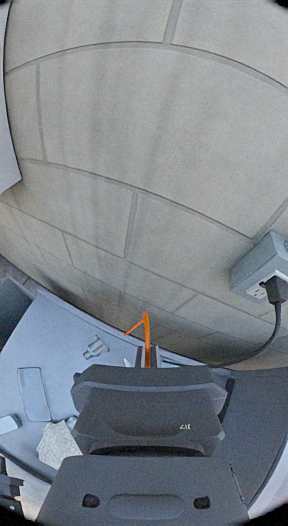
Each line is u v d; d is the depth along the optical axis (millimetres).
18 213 467
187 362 397
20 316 945
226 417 270
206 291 367
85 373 101
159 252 331
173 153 177
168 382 90
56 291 1176
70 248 485
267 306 313
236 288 237
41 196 344
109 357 396
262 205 172
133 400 76
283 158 118
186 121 140
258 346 517
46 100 155
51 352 369
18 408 243
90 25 55
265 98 82
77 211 335
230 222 215
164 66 96
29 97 151
